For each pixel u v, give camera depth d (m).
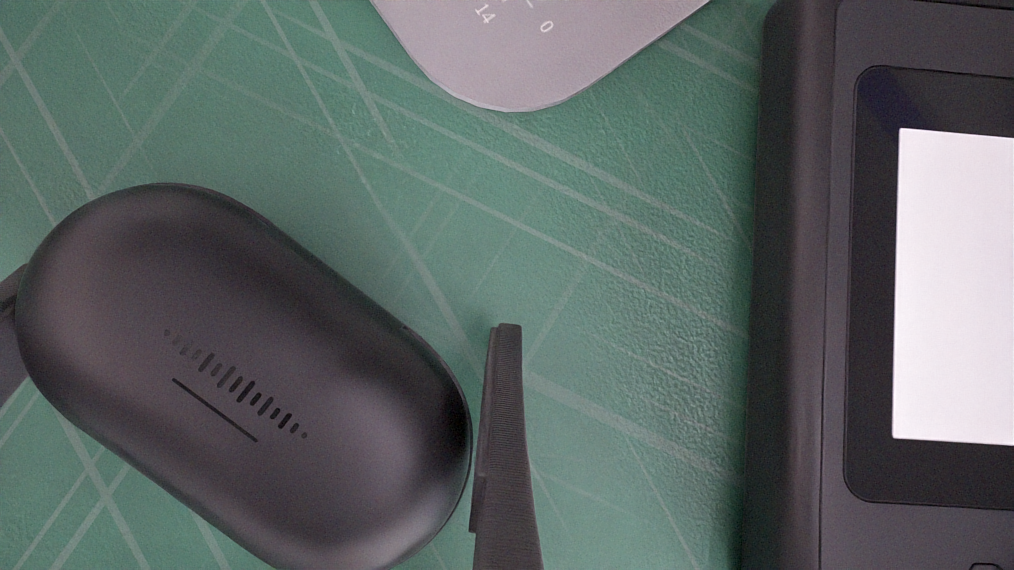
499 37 0.118
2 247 0.110
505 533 0.073
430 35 0.117
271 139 0.116
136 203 0.090
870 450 0.104
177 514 0.110
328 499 0.087
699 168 0.123
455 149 0.119
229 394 0.087
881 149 0.107
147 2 0.115
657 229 0.121
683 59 0.124
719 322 0.121
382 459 0.088
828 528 0.102
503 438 0.084
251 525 0.088
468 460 0.097
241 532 0.089
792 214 0.108
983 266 0.107
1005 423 0.106
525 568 0.070
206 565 0.110
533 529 0.074
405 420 0.090
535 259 0.119
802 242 0.106
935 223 0.107
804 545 0.102
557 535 0.116
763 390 0.112
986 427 0.106
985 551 0.104
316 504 0.087
